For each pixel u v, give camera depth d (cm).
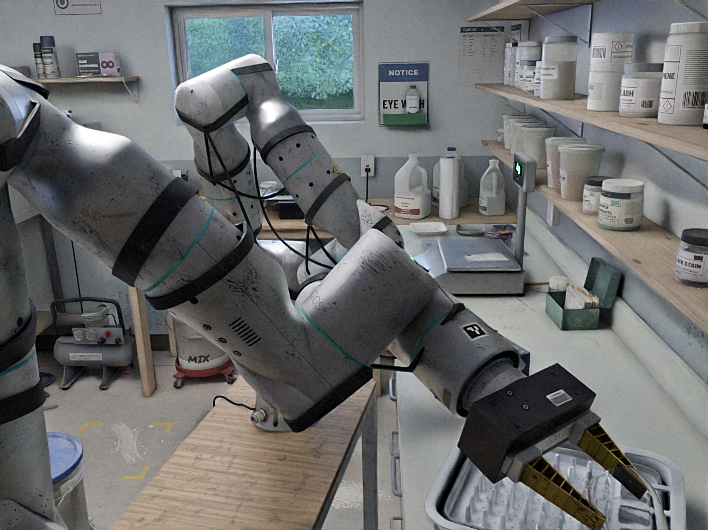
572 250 215.1
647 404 137.1
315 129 334.4
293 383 63.9
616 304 171.3
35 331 53.6
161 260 56.1
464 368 64.8
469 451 62.6
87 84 331.3
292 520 116.1
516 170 204.2
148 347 321.5
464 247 215.8
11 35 325.1
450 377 65.6
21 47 326.7
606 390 143.2
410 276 64.0
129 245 54.8
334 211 115.1
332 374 64.4
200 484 126.5
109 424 300.2
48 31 323.9
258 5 328.4
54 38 324.8
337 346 63.9
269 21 331.1
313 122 340.2
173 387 333.2
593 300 174.1
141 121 336.2
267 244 137.0
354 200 116.6
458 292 199.1
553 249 233.5
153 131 337.6
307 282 120.1
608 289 171.2
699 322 96.7
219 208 126.3
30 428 53.8
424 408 137.6
